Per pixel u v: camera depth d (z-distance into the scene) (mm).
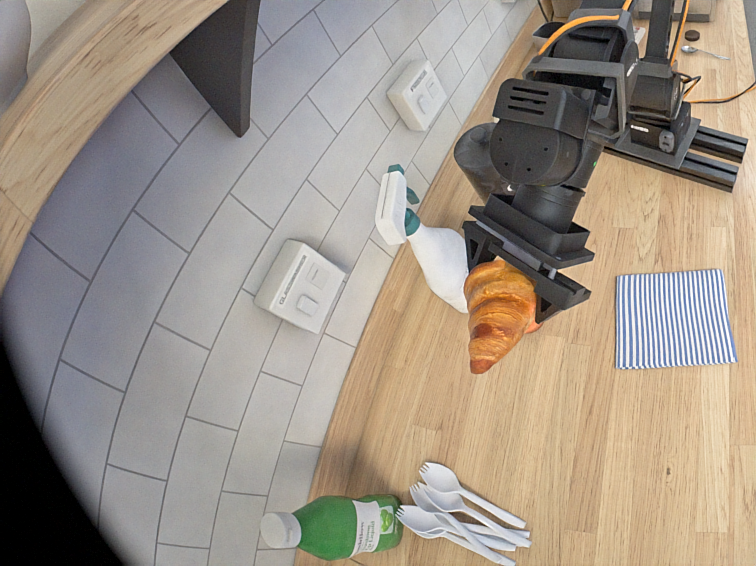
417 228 438
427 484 364
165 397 158
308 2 369
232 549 147
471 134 594
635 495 395
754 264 632
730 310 577
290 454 282
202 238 239
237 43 199
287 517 188
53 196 93
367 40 478
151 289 175
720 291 589
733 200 722
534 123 259
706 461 427
